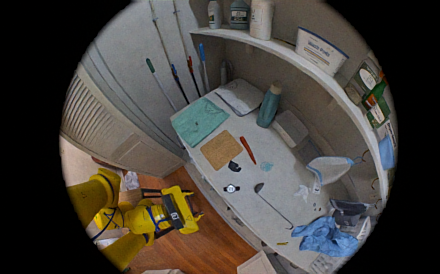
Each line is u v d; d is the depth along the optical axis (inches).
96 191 5.25
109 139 16.70
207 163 22.78
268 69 23.49
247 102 27.16
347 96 6.43
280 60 18.77
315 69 7.78
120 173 52.32
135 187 48.87
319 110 18.58
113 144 18.70
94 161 29.69
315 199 18.18
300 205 18.15
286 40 12.34
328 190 18.51
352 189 14.88
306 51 7.71
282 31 12.41
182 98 35.54
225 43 26.87
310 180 20.22
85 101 6.04
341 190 17.68
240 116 26.58
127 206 15.05
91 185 4.79
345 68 7.68
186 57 24.11
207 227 44.34
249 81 31.64
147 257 28.40
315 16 4.50
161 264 28.02
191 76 30.86
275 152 23.36
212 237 41.83
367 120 4.73
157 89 25.90
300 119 24.54
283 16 9.03
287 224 16.68
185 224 11.98
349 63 6.26
